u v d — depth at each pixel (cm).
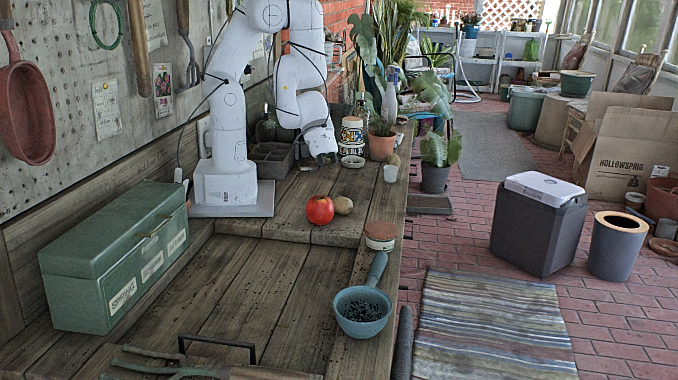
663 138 336.4
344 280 95.8
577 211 250.2
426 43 664.3
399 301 236.2
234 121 110.7
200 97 131.2
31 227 74.7
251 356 71.5
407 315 95.2
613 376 194.9
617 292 250.9
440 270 261.8
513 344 209.5
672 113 325.1
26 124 71.8
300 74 112.4
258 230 109.2
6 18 63.8
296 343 78.5
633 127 337.3
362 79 472.5
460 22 744.1
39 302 77.9
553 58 738.1
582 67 615.8
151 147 106.8
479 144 480.9
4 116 65.6
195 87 127.6
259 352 76.3
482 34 739.1
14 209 73.0
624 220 267.5
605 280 261.1
